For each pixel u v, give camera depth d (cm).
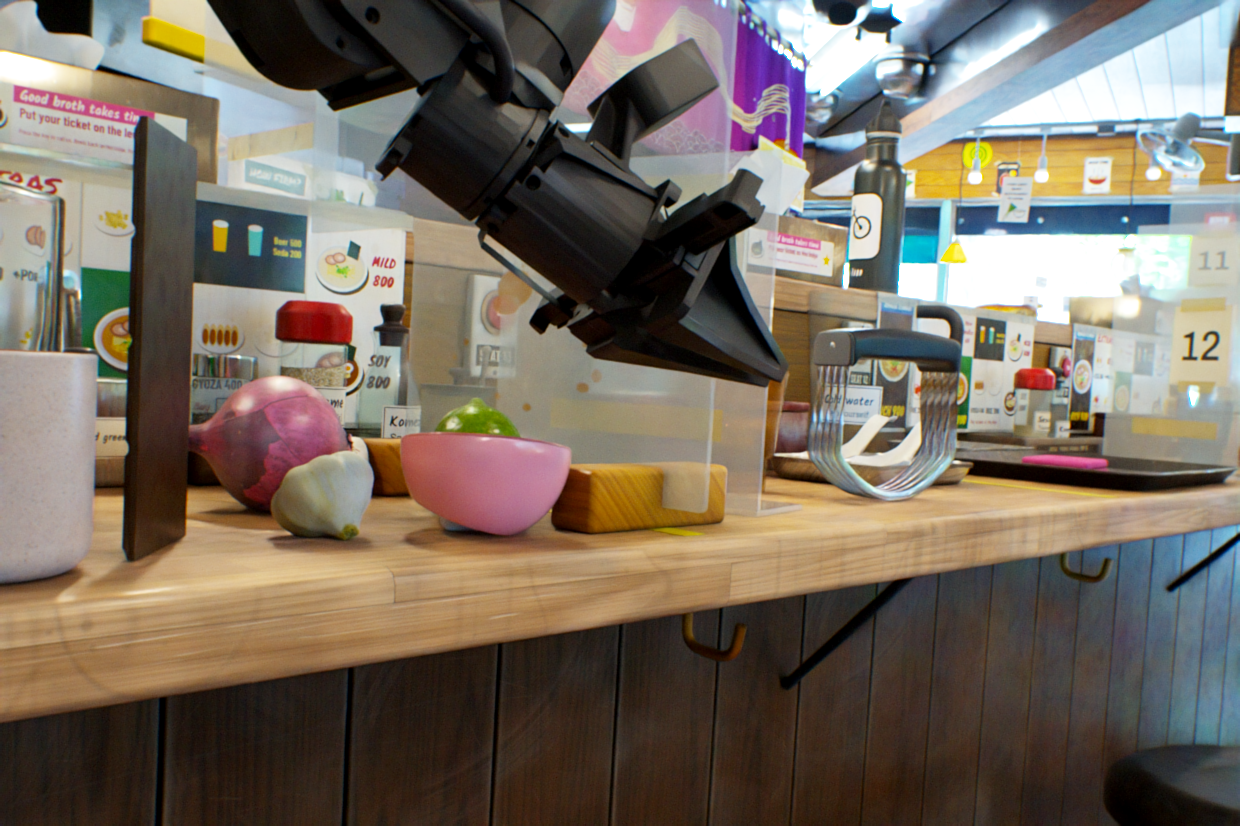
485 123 48.3
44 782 74.2
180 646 42.8
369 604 48.4
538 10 49.2
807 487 98.6
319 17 43.5
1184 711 222.7
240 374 78.5
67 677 40.0
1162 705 214.1
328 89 50.9
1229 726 242.7
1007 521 88.3
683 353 55.5
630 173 52.9
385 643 49.2
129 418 47.1
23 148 78.3
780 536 68.5
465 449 57.1
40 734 73.8
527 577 54.5
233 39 47.5
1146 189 680.0
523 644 102.1
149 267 47.3
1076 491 110.2
